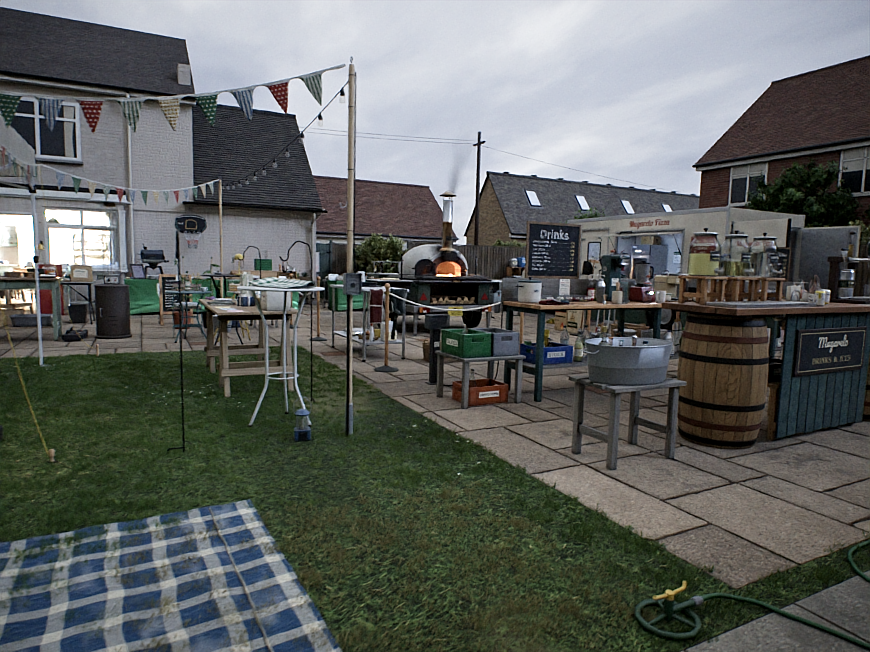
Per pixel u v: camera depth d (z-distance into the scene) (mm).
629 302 5795
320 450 3648
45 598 1984
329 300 14685
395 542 2453
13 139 4952
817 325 4117
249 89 3611
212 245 15036
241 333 9395
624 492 3085
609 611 2001
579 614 1979
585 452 3743
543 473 3347
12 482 2996
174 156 14378
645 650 1797
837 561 2378
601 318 12820
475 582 2167
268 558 2285
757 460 3657
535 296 5304
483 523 2669
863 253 11367
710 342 3840
